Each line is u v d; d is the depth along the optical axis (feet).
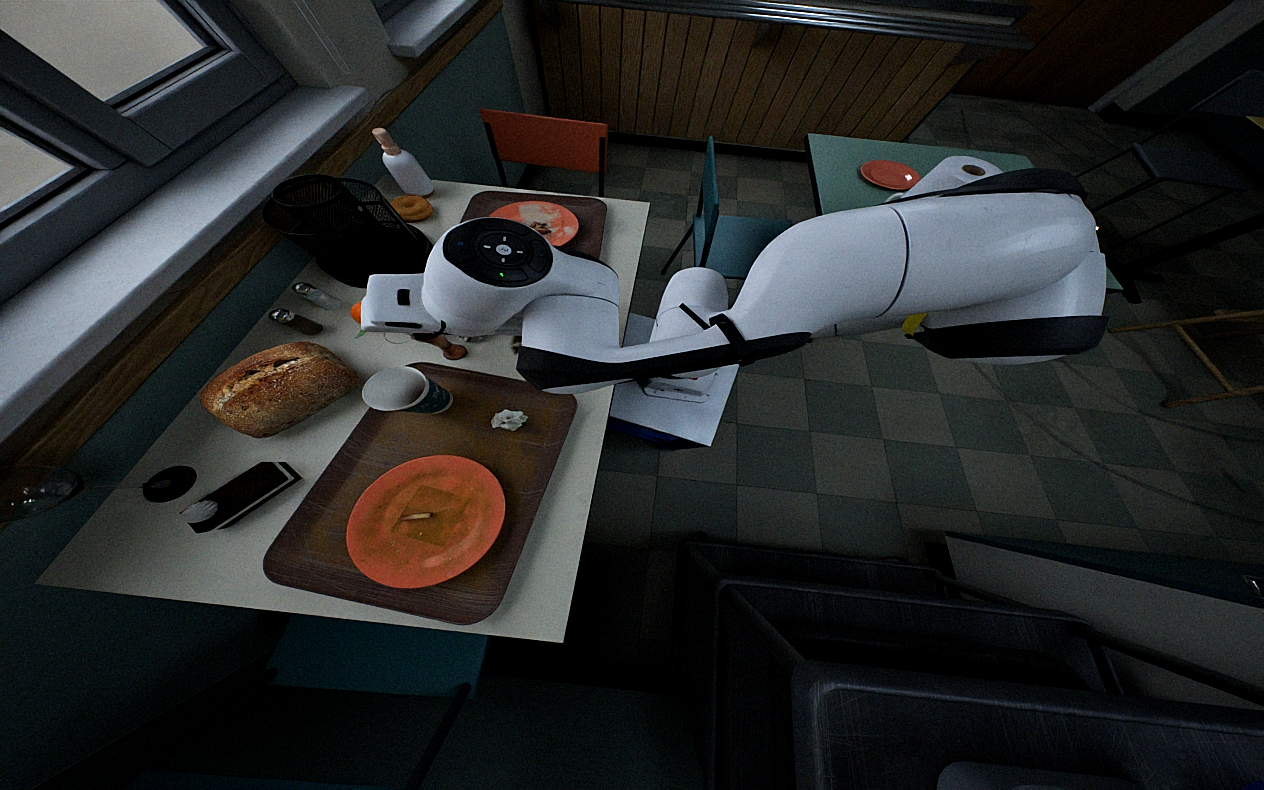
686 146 7.335
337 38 2.474
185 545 1.571
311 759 1.986
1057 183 0.801
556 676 2.973
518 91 5.444
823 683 1.220
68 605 1.671
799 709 1.230
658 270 5.657
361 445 1.805
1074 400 4.826
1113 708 1.237
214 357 2.075
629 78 5.954
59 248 1.605
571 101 6.450
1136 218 6.999
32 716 1.624
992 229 0.631
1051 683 1.858
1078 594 2.527
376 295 1.003
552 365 0.891
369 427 1.844
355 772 1.938
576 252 1.005
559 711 2.559
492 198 2.820
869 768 1.162
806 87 5.797
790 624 2.118
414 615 1.486
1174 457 4.477
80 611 1.716
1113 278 2.742
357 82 2.695
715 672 1.997
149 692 2.069
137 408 1.782
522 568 1.590
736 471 4.118
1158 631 2.152
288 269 2.412
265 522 1.631
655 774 2.129
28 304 1.498
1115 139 8.576
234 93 2.083
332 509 1.663
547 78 6.097
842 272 0.710
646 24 5.192
